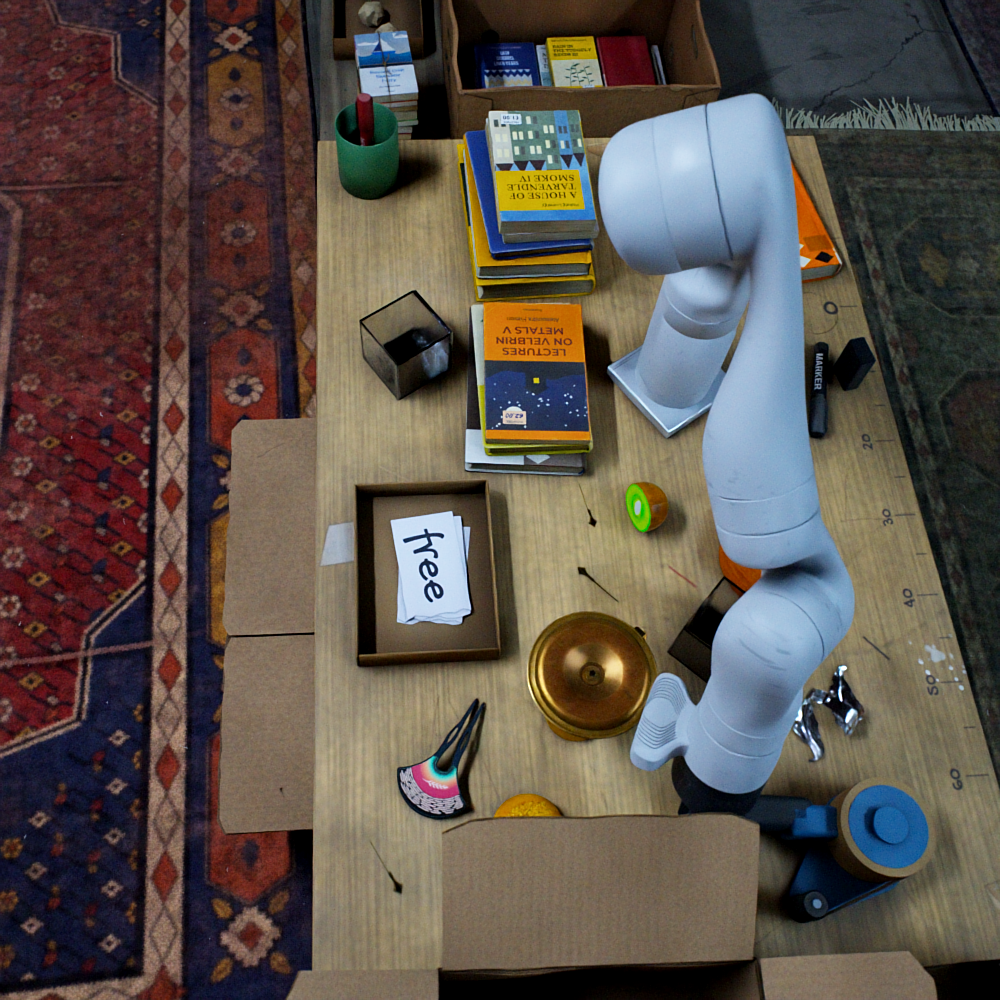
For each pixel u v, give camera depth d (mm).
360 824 1036
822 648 721
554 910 799
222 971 1632
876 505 1231
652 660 987
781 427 657
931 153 2519
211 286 2227
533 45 2340
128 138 2404
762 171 579
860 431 1277
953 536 2049
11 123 2406
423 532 1174
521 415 1193
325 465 1217
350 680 1102
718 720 802
